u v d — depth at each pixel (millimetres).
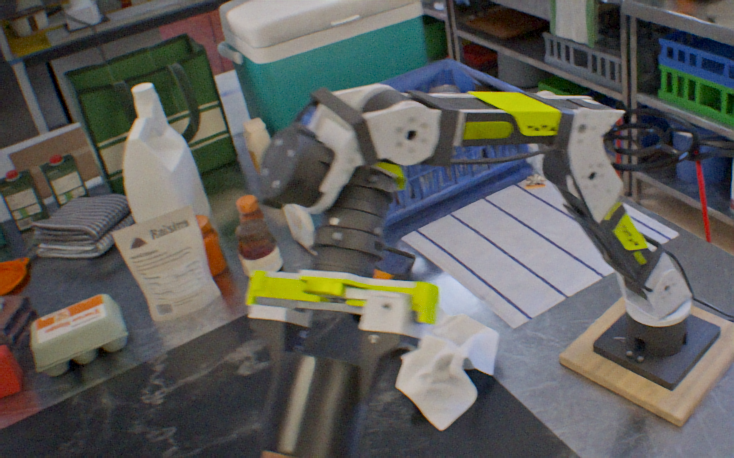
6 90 3496
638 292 994
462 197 1527
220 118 1697
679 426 967
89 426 1033
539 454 948
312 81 1647
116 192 1589
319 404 567
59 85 3891
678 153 2210
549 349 1120
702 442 942
